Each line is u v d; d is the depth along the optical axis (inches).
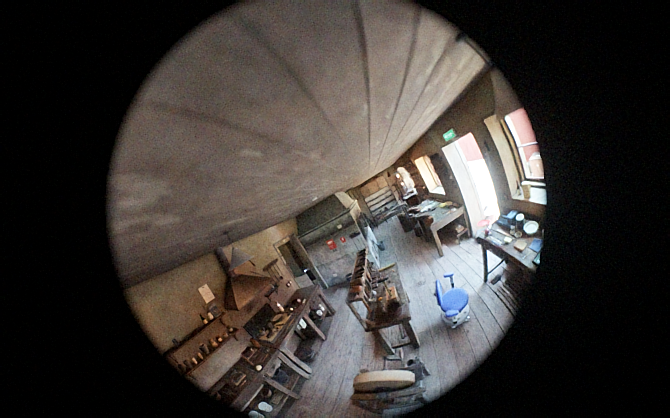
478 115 30.70
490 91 16.28
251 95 9.86
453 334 31.47
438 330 40.00
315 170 44.89
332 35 6.77
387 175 276.66
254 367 34.59
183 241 28.15
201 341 32.45
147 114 3.36
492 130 27.96
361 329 72.81
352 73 12.72
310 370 49.73
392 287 53.91
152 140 5.43
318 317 96.16
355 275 58.47
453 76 16.72
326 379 41.53
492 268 37.97
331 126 24.67
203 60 3.91
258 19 3.21
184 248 33.05
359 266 64.72
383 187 273.60
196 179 14.81
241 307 51.80
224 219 36.34
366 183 284.63
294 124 18.10
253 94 9.88
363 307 94.35
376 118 28.79
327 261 154.26
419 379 12.27
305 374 45.35
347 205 155.20
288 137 20.42
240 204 34.30
